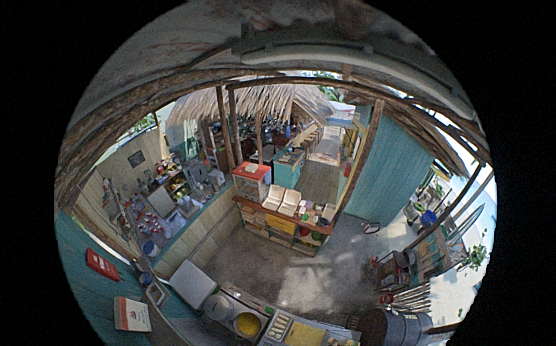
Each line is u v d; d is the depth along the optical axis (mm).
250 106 1431
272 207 1875
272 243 2492
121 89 144
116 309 163
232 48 159
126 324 154
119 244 706
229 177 4184
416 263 1164
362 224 2701
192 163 5177
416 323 433
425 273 873
